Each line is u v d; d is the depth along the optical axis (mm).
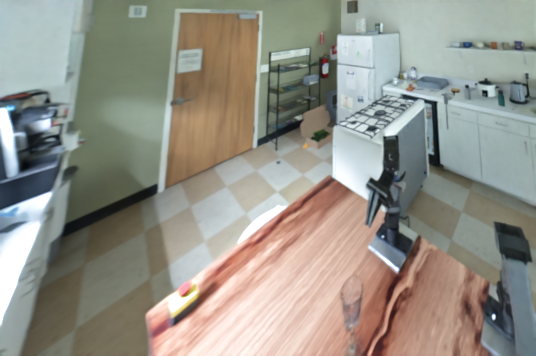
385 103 2443
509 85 2605
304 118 3212
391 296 799
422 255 935
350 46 3276
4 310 718
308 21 4018
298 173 2520
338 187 1341
